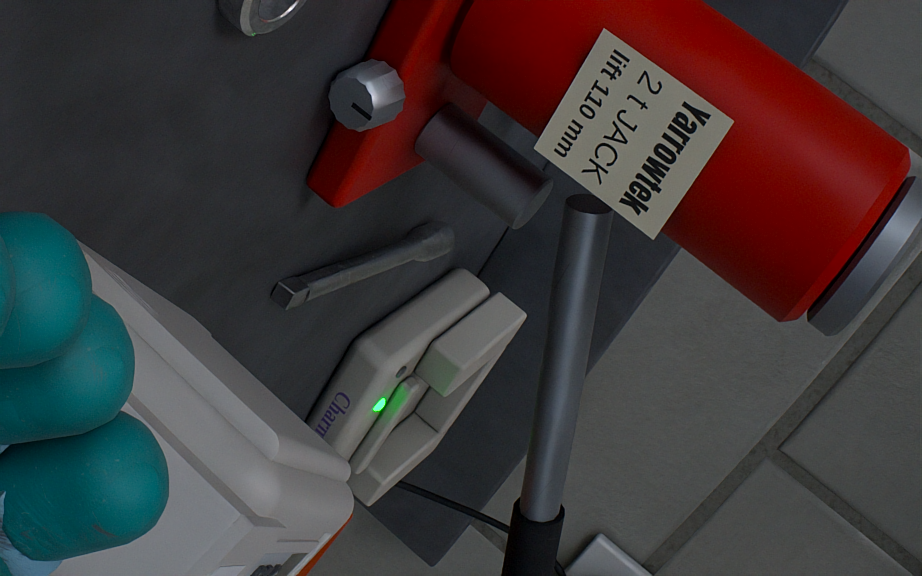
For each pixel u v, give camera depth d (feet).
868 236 1.137
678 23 1.226
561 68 1.254
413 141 1.490
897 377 2.146
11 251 0.489
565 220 1.401
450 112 1.482
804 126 1.150
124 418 0.579
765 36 2.119
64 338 0.498
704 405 2.439
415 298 2.280
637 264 2.395
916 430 2.137
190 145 1.170
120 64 0.982
